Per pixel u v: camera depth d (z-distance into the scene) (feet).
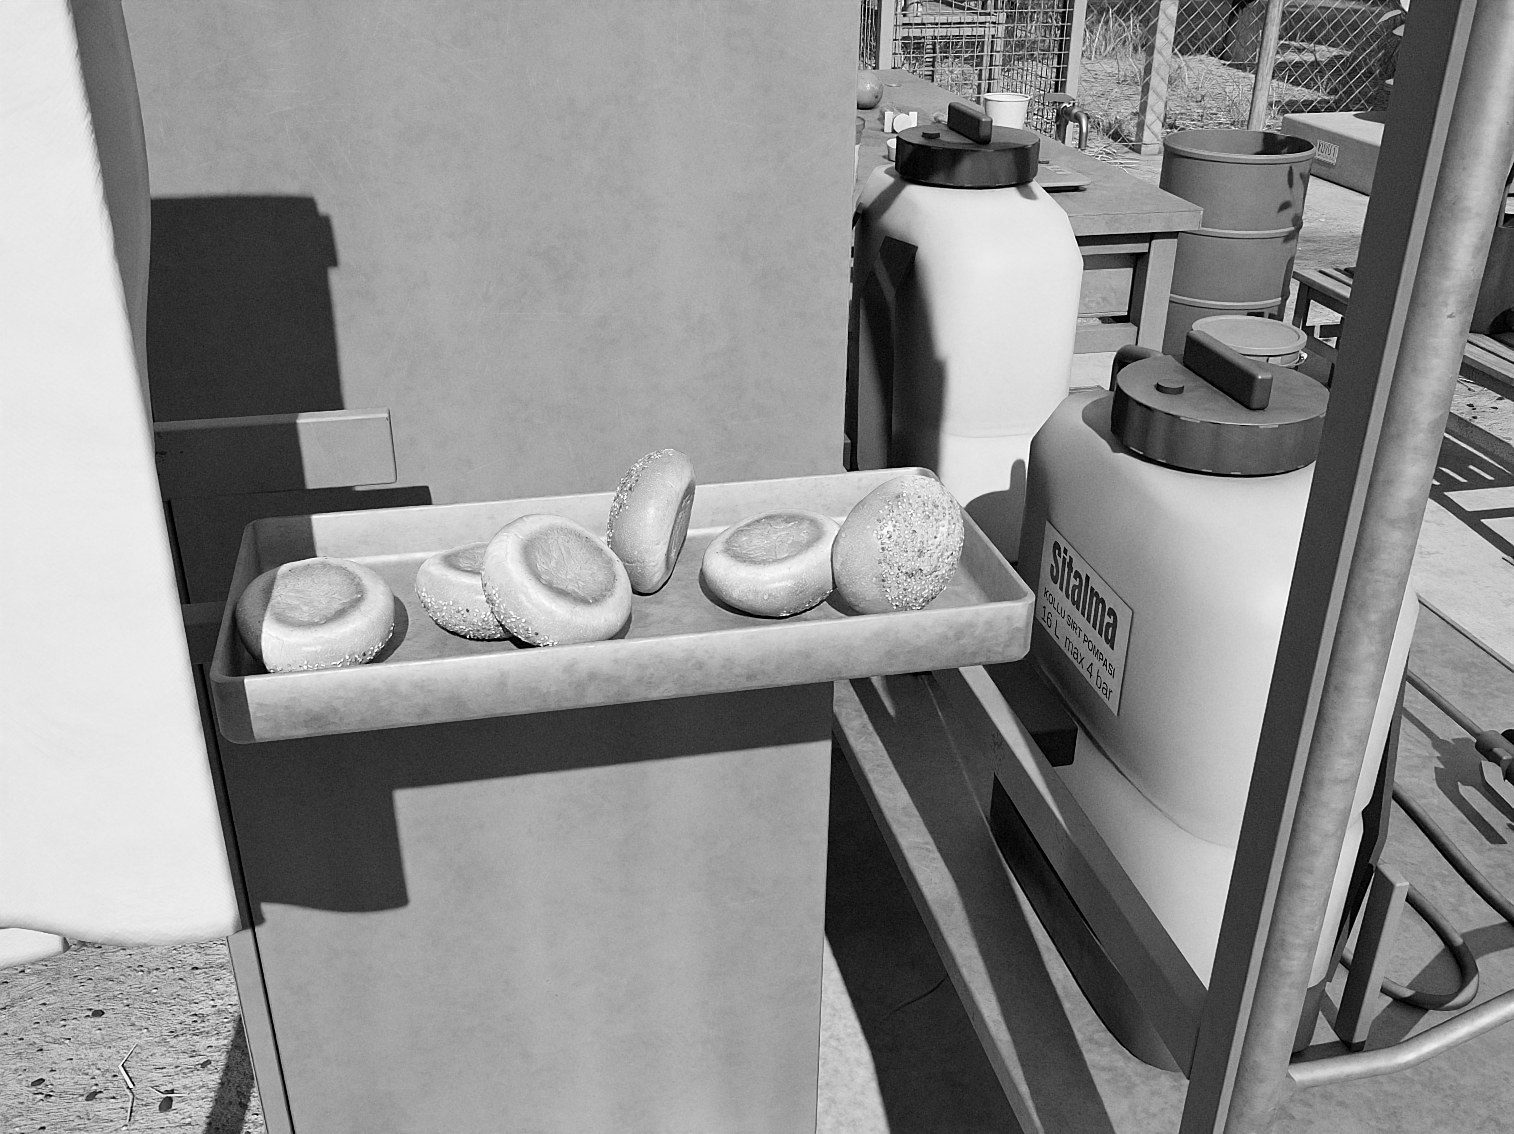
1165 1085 3.397
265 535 2.477
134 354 1.582
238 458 2.403
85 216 1.506
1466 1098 3.367
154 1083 5.484
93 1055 5.607
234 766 3.149
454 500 2.974
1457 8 1.646
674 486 2.334
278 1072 3.577
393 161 2.646
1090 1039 3.527
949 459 4.674
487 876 3.426
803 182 2.824
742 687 2.176
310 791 3.218
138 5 2.445
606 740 3.322
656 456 2.365
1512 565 9.527
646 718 3.317
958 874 4.091
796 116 2.762
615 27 2.621
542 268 2.793
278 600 2.166
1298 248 17.063
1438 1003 3.601
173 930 1.881
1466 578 9.353
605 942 3.595
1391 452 1.707
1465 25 1.653
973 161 4.578
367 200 2.667
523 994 3.616
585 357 2.893
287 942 3.392
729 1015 3.797
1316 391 3.209
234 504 2.879
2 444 1.580
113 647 1.701
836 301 2.951
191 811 1.817
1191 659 2.985
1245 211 12.180
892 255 4.636
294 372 2.784
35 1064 5.563
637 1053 3.789
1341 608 1.831
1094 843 2.962
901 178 4.807
